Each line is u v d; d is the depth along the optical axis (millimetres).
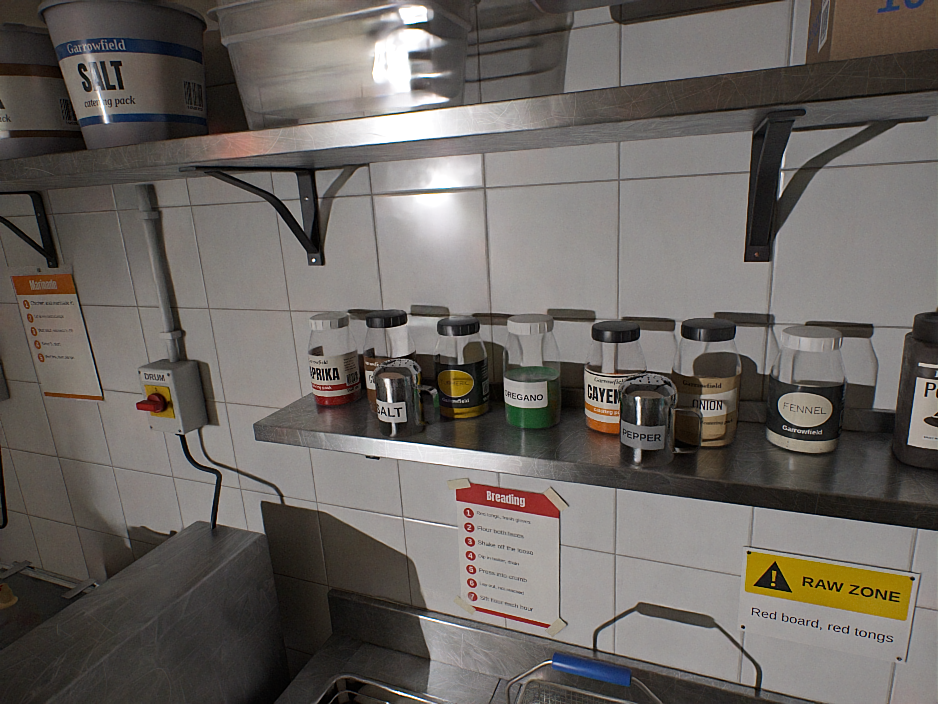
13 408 1530
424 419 879
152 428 1233
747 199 772
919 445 672
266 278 1106
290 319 1110
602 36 786
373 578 1208
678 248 820
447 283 968
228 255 1125
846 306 762
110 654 833
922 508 610
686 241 814
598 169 832
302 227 1045
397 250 986
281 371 1153
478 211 915
